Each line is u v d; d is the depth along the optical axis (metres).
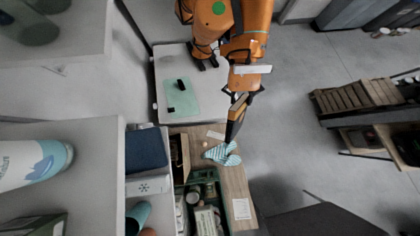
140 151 0.478
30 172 0.149
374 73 2.017
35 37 0.226
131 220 0.401
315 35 2.236
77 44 0.222
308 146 1.684
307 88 1.933
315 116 1.805
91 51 0.218
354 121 1.369
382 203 1.499
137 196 0.446
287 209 1.476
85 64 0.477
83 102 0.441
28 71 0.307
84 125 0.220
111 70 0.626
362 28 2.269
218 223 0.719
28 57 0.214
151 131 0.501
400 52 2.139
